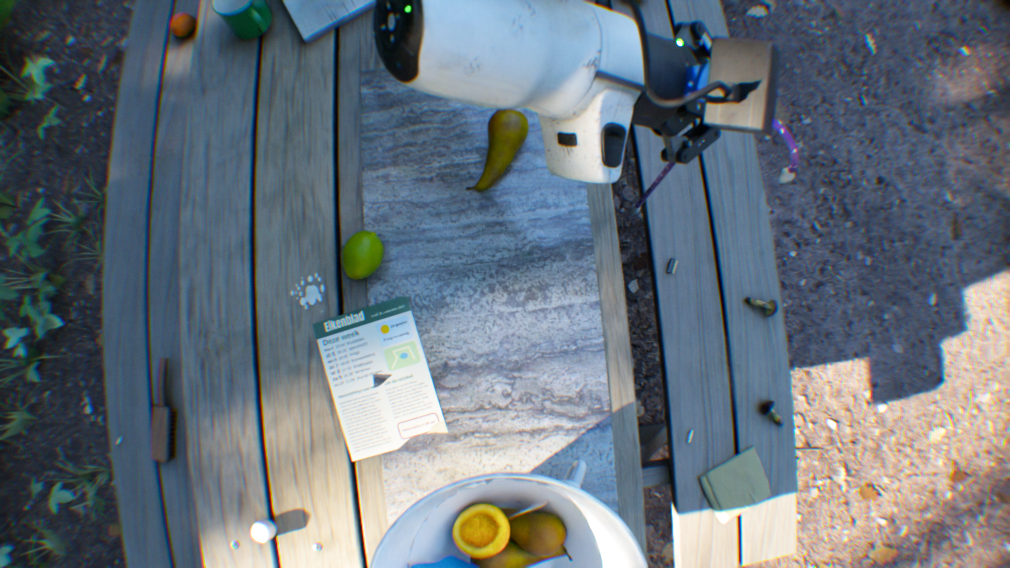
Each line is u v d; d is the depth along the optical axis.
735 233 1.166
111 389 1.116
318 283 0.856
